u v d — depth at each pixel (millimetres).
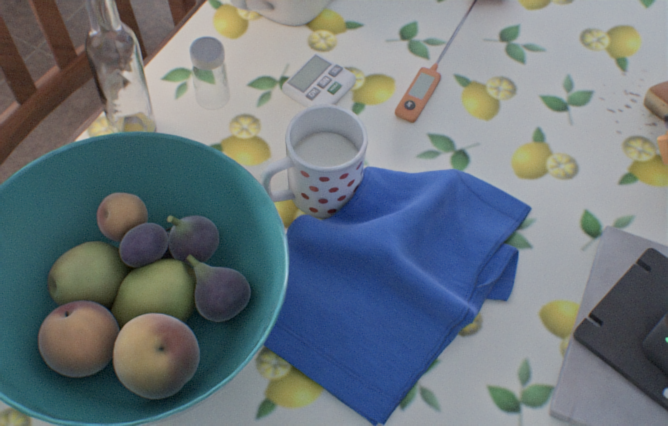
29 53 1997
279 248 760
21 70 1124
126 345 722
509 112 976
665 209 911
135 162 829
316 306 829
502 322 837
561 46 1030
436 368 810
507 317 840
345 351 804
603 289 842
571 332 834
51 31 1136
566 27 1046
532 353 821
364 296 837
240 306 771
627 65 1016
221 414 782
